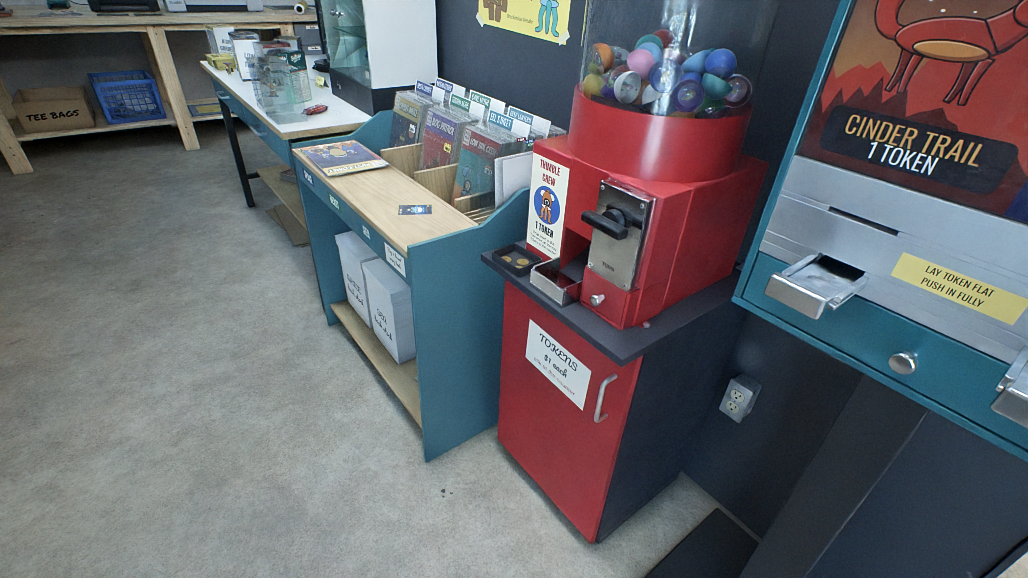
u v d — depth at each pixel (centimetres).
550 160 93.3
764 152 100.3
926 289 53.2
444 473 144.0
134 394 162.2
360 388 169.9
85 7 318.8
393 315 154.8
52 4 312.5
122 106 324.0
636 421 101.5
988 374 51.2
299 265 232.4
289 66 176.5
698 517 136.9
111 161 324.2
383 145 174.9
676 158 78.9
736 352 120.6
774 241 64.9
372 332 179.5
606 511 117.2
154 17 301.1
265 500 134.0
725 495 138.2
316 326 196.1
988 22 43.9
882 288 56.5
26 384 163.2
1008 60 43.6
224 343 184.9
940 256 51.3
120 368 171.4
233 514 130.3
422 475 143.1
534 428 126.9
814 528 88.8
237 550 122.7
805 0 86.6
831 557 117.3
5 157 292.6
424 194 132.9
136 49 356.3
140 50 357.8
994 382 51.0
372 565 121.5
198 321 194.6
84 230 248.3
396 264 115.9
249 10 343.8
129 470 139.2
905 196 52.1
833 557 116.9
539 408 121.6
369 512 132.8
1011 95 44.2
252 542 124.5
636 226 78.1
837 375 102.7
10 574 115.3
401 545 125.9
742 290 70.9
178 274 220.8
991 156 46.4
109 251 233.4
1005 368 50.0
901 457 97.6
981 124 46.3
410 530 129.3
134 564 118.6
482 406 150.8
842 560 115.2
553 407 116.1
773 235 64.7
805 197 60.2
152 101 332.9
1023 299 47.2
